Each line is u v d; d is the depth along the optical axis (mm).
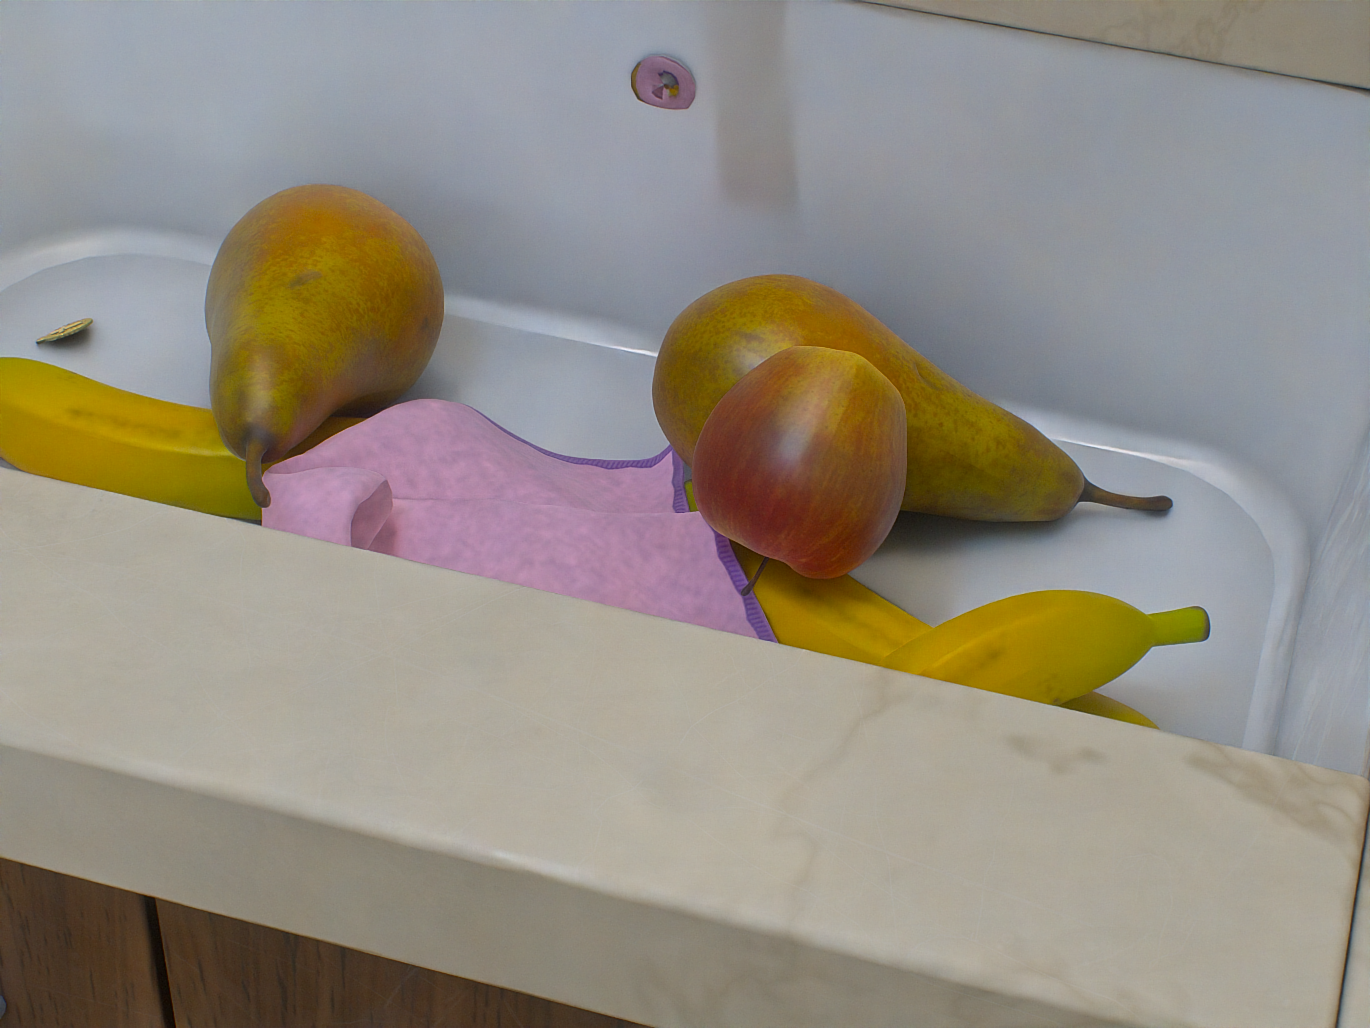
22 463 842
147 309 919
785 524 739
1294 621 807
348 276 823
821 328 806
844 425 740
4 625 550
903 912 498
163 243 945
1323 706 698
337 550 570
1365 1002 484
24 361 852
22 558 566
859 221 867
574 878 504
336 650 547
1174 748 532
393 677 541
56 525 574
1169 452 871
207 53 905
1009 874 506
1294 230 823
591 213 894
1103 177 835
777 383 749
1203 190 827
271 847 524
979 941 493
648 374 898
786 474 735
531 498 812
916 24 827
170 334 909
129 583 561
